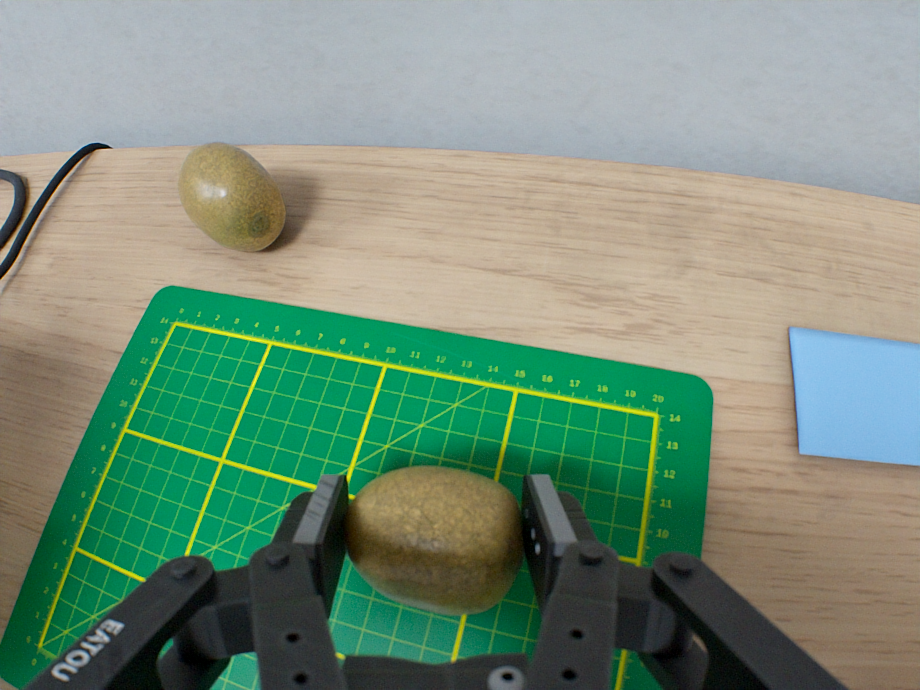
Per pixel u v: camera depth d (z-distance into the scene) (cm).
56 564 17.4
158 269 23.9
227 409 19.8
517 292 21.3
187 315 22.0
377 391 19.6
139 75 25.6
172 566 9.7
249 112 27.4
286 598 9.3
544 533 12.2
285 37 22.7
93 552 17.5
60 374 21.7
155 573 9.6
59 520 18.2
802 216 21.9
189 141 30.1
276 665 7.1
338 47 22.9
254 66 24.5
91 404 20.8
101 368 21.6
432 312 21.3
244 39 23.0
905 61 17.5
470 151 25.3
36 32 23.1
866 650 14.0
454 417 18.8
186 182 20.2
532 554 13.6
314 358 20.5
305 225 24.1
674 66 20.8
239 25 22.3
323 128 27.8
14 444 20.3
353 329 20.9
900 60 17.5
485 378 19.4
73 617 16.4
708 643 8.7
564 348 20.0
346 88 25.1
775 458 17.3
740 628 8.6
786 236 21.5
